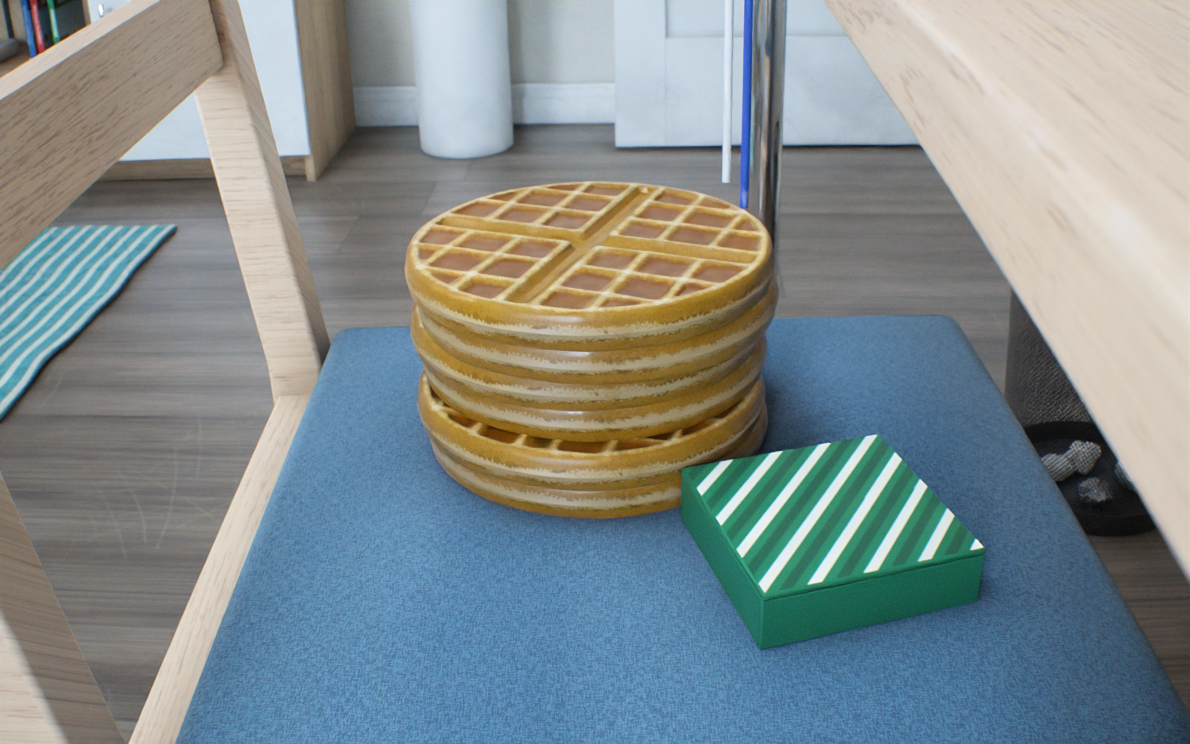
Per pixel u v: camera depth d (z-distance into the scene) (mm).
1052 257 166
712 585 531
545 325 522
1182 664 1133
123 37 528
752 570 493
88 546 1362
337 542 566
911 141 2608
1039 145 173
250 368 1752
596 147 2651
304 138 2439
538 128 2792
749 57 566
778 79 1327
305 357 752
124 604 1266
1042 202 170
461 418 593
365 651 497
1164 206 145
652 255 574
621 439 570
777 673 479
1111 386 143
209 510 1425
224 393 1686
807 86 2558
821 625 495
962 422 650
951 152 225
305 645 501
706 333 544
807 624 492
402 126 2829
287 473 623
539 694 472
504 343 534
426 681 480
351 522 581
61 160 457
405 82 2800
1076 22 243
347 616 517
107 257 2131
